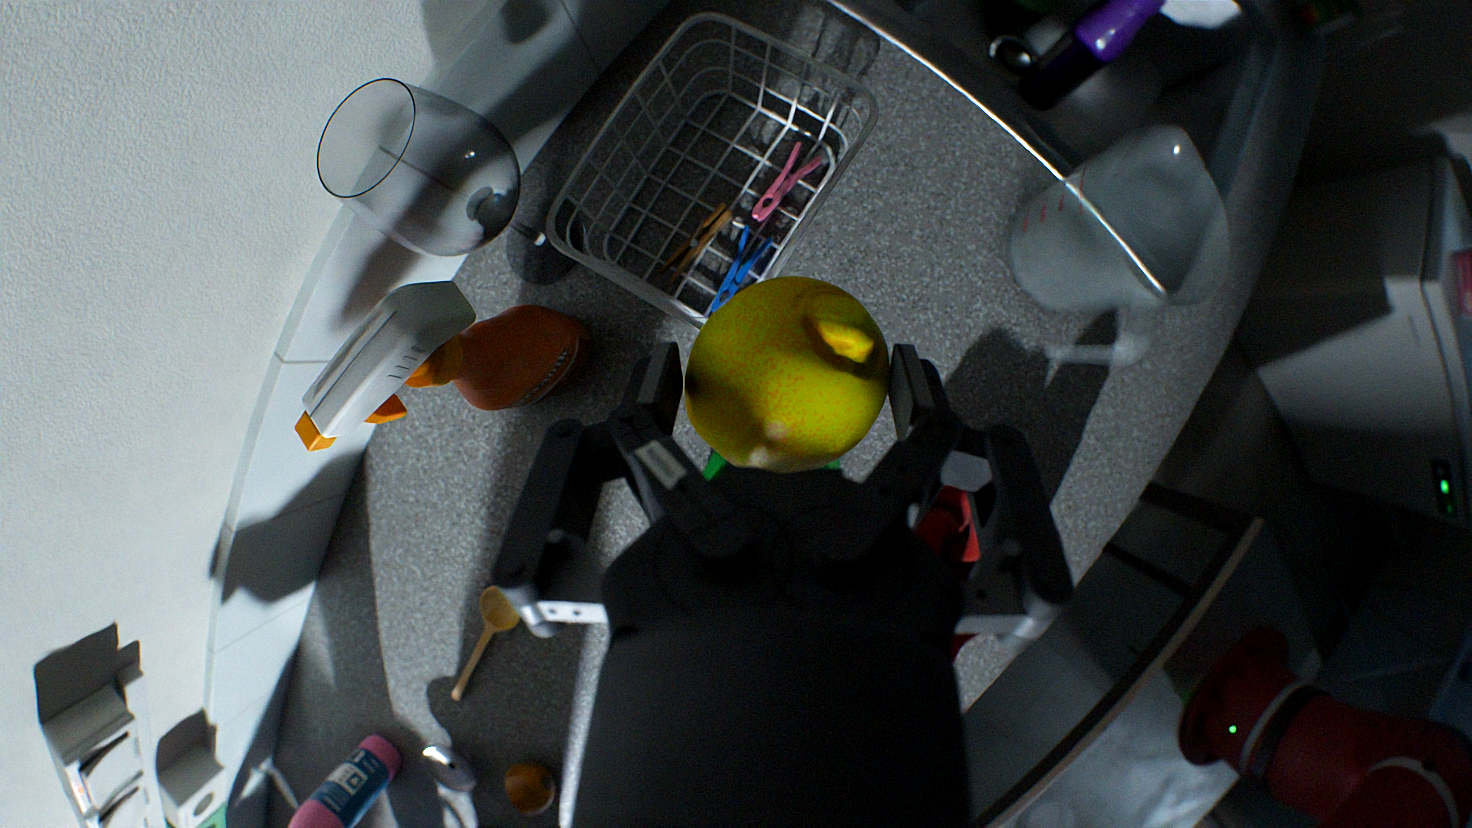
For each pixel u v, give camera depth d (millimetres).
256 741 444
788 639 74
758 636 74
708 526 111
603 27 301
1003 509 122
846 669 71
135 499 183
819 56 342
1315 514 1317
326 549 437
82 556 147
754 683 69
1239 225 348
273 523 329
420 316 183
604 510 421
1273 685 371
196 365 195
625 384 401
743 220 374
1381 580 1218
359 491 424
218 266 176
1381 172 521
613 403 404
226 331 206
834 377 157
